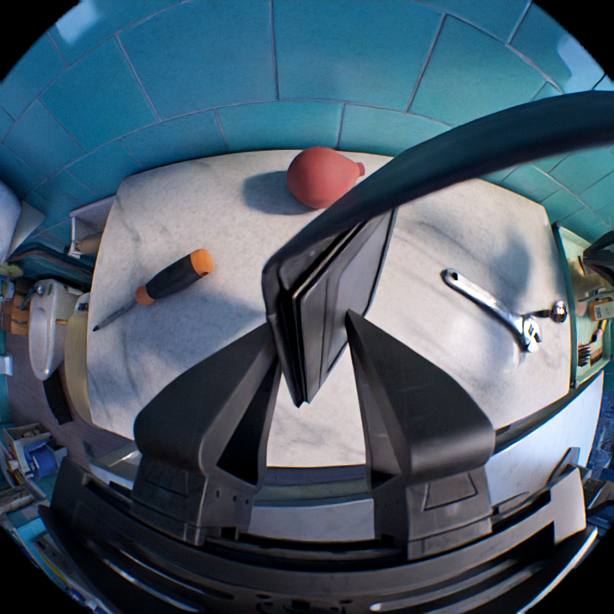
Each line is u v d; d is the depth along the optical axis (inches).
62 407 33.18
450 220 10.08
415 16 2.65
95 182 10.17
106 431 35.75
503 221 10.32
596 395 8.35
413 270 9.54
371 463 2.47
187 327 8.93
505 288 9.56
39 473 17.53
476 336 9.10
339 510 7.76
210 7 2.39
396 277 9.47
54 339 25.62
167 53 3.92
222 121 8.56
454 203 10.29
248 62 5.44
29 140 3.44
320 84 6.79
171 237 9.59
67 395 36.28
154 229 9.67
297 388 4.27
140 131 7.68
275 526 7.51
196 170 10.29
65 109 3.68
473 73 4.32
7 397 31.03
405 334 9.07
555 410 9.09
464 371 8.82
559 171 7.10
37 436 26.43
